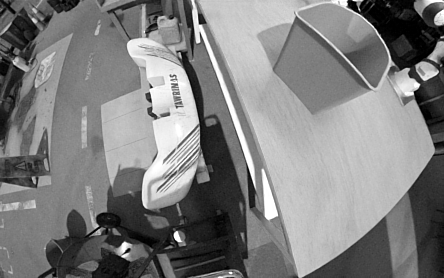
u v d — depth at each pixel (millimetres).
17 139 1149
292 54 396
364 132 469
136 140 1207
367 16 1910
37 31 1919
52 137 1187
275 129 470
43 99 1339
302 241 354
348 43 418
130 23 1716
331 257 327
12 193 923
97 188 1061
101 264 490
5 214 814
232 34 602
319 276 822
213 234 826
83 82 1407
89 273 435
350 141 457
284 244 469
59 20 1950
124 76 1419
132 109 1296
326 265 854
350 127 475
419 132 471
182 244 798
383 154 438
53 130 1213
